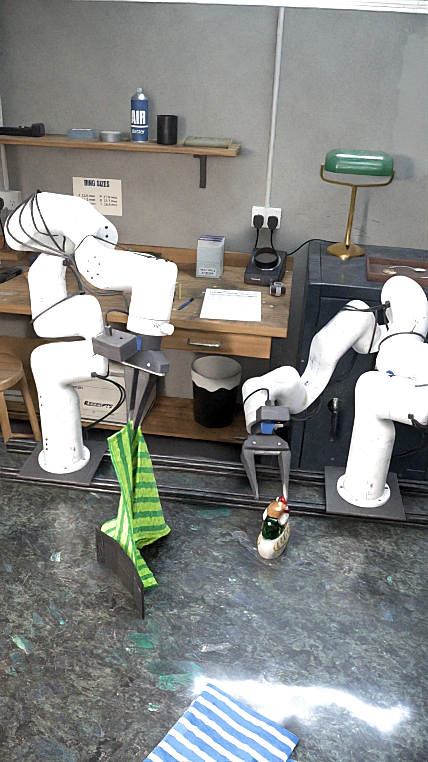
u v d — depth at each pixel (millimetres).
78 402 1508
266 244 2676
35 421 2574
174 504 1507
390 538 1429
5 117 2580
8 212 2767
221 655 1136
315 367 1618
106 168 2621
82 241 1181
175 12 2320
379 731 1015
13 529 1407
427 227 2552
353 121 2409
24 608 1212
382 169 2241
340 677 1104
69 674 1088
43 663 1105
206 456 2990
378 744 995
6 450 1660
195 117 2481
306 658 1137
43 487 1543
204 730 993
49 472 1538
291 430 2484
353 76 2337
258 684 1086
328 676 1105
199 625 1194
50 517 1448
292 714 1038
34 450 1617
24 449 1658
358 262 2374
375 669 1120
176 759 954
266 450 1479
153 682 1082
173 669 1106
